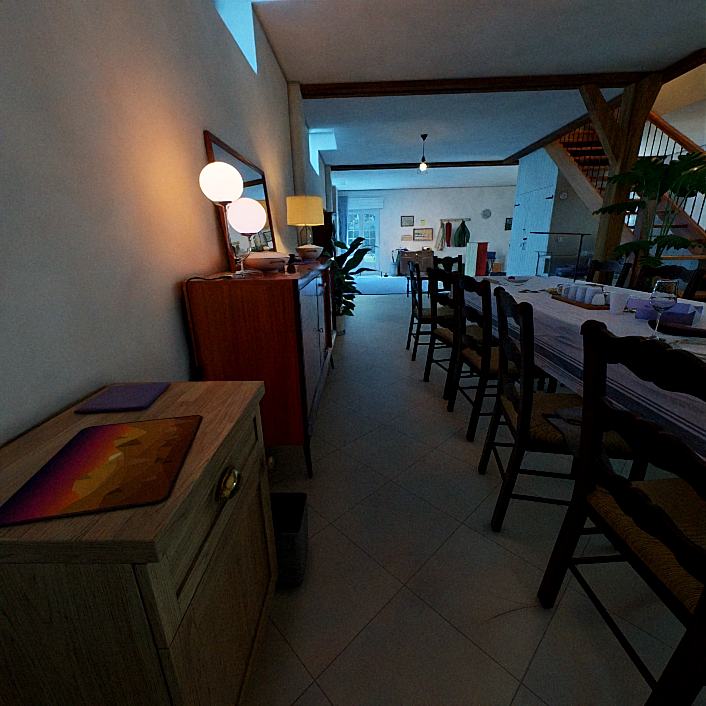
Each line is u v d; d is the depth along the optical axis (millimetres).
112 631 498
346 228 11458
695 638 683
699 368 605
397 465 1881
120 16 1048
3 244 692
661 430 719
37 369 761
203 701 615
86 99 911
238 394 872
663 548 808
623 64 3356
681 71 3382
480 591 1199
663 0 2449
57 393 810
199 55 1572
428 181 9848
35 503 510
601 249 4108
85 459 614
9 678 536
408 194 11157
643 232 4027
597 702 907
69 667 524
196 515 616
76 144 876
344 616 1130
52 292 801
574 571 1026
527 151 6394
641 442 766
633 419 781
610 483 885
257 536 969
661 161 3511
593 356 891
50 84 804
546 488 1682
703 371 599
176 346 1337
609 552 1334
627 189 3870
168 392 894
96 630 498
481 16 2576
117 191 1023
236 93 2049
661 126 4747
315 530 1470
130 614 487
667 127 4636
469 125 5055
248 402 828
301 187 3843
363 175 8706
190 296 1344
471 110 4464
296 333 1381
